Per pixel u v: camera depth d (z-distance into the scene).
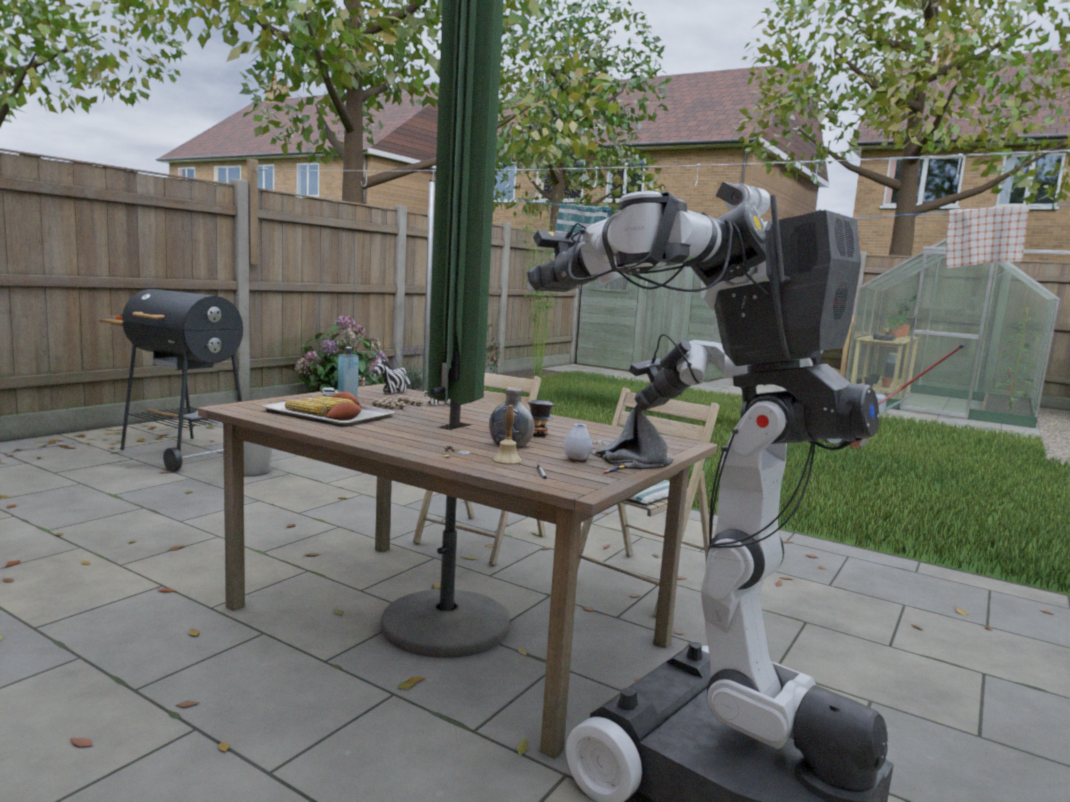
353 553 3.281
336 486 4.245
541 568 3.248
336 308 6.987
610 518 3.986
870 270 10.292
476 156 2.333
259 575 2.994
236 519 2.629
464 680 2.323
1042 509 4.563
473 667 2.403
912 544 3.876
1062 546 3.848
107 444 4.833
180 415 4.341
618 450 2.156
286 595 2.831
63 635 2.441
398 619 2.589
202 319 4.340
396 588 2.953
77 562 3.006
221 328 4.453
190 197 5.607
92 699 2.106
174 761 1.872
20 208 4.666
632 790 1.757
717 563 1.748
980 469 5.684
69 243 4.942
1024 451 6.391
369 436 2.307
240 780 1.819
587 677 2.389
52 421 4.995
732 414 6.813
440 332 2.474
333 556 3.234
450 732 2.059
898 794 1.920
